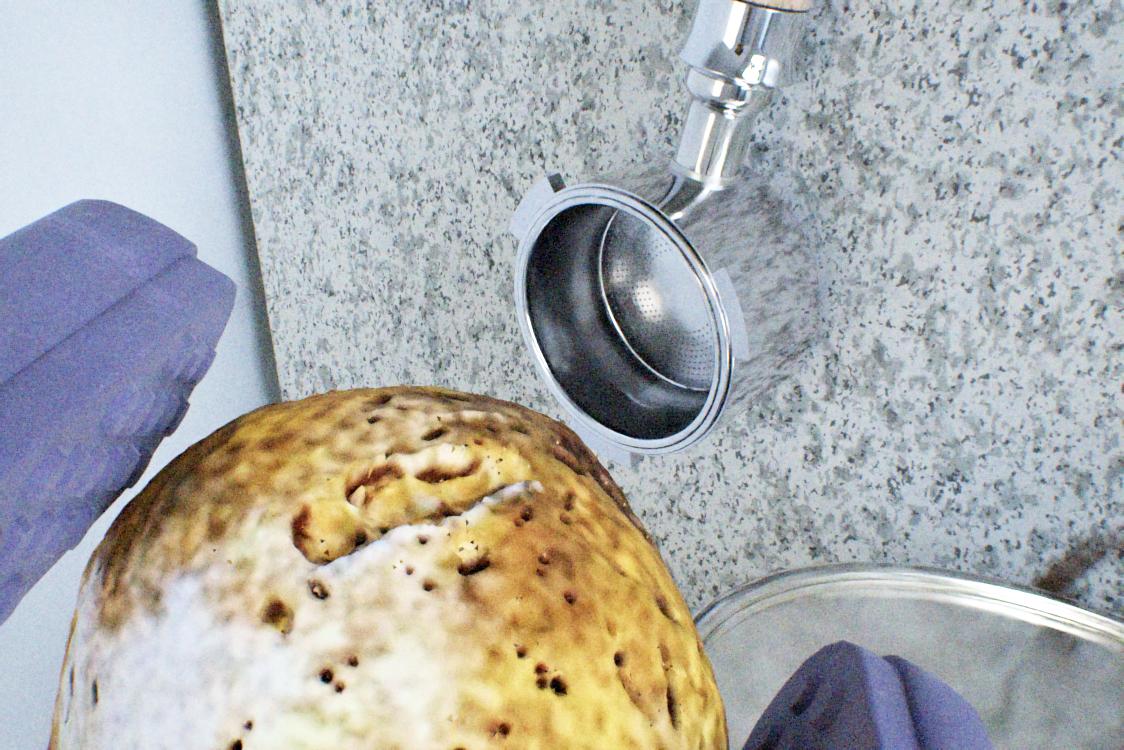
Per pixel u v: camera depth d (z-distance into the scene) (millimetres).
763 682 225
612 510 83
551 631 71
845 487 323
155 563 74
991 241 286
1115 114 264
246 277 484
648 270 327
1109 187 267
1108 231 269
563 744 69
